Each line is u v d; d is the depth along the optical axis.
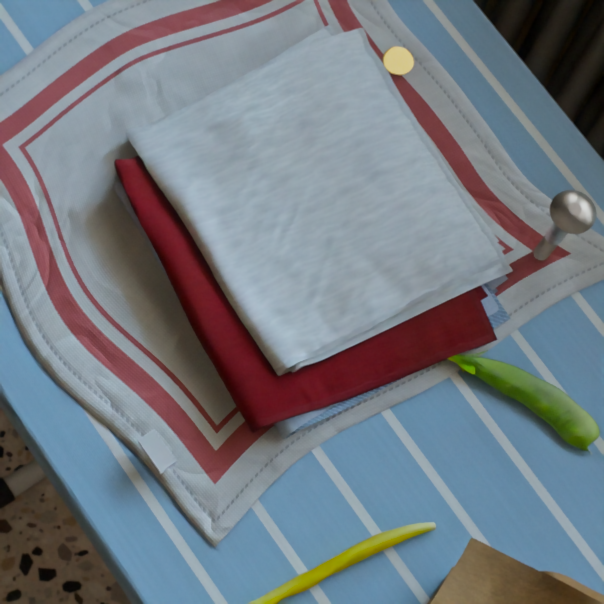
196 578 0.752
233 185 0.814
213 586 0.752
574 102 1.351
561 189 0.852
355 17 0.874
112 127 0.831
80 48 0.846
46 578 1.591
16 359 0.780
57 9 0.854
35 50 0.841
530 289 0.827
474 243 0.824
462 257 0.817
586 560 0.779
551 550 0.778
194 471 0.770
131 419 0.775
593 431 0.799
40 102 0.831
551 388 0.804
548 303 0.826
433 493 0.782
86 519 0.757
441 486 0.783
